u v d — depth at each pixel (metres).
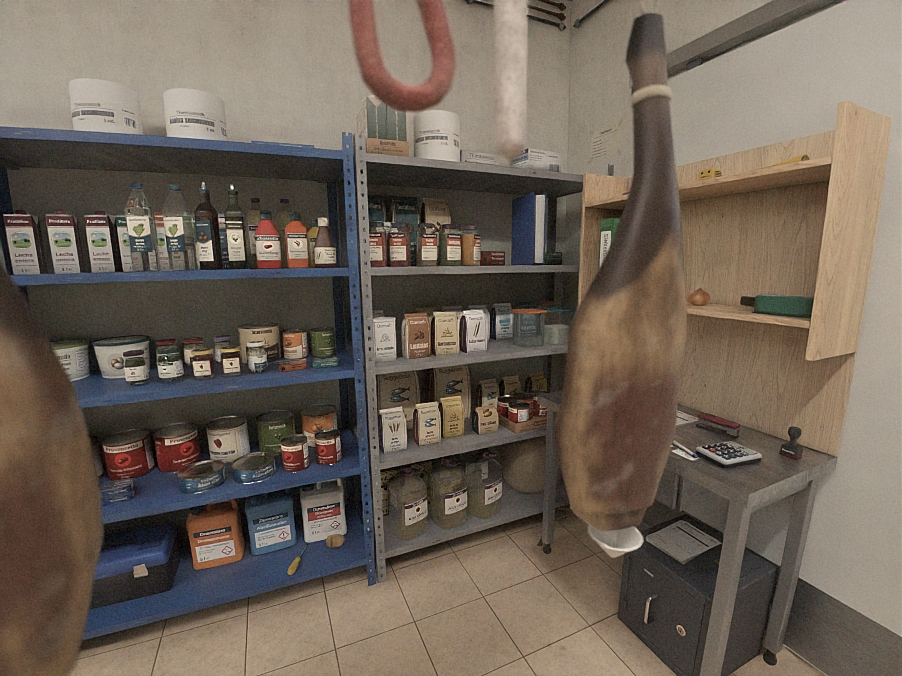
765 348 1.320
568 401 0.664
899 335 1.052
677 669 1.298
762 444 1.261
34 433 0.357
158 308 1.621
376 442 1.623
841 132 0.905
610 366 0.625
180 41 1.497
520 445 2.118
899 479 1.071
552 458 1.810
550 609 1.590
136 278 1.215
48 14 1.327
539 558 1.879
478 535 2.050
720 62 1.416
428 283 2.074
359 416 1.576
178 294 1.642
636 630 1.455
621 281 0.611
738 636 1.265
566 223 2.338
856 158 0.942
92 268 1.386
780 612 1.279
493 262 2.022
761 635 1.336
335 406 1.869
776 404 1.302
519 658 1.388
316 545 1.772
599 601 1.623
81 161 1.336
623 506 0.666
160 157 1.331
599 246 1.626
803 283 1.203
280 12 1.612
